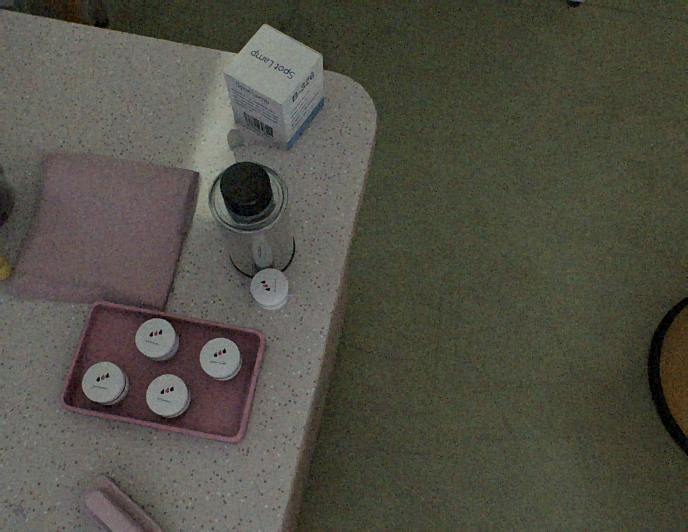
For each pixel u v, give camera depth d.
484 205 1.420
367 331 1.323
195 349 0.548
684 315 1.252
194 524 0.505
